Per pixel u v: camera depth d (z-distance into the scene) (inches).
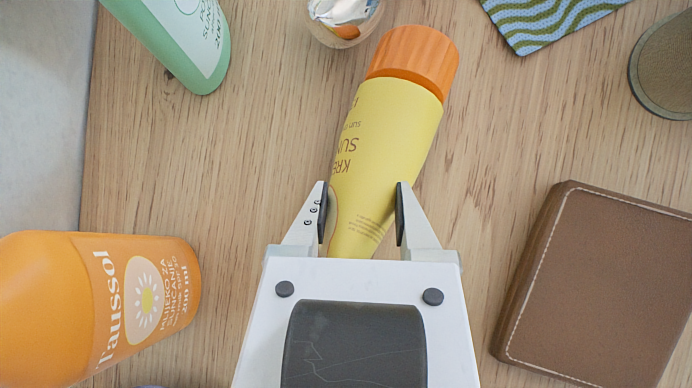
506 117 7.93
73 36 8.88
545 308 7.55
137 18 5.78
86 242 5.54
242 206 9.12
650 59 6.99
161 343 9.88
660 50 6.75
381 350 2.98
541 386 8.37
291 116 8.70
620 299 7.28
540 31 7.57
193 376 9.82
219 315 9.52
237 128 8.95
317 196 6.50
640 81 7.31
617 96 7.51
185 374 9.85
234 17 8.68
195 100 9.05
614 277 7.26
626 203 7.11
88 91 9.72
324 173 8.71
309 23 6.96
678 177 7.47
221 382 9.70
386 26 8.14
